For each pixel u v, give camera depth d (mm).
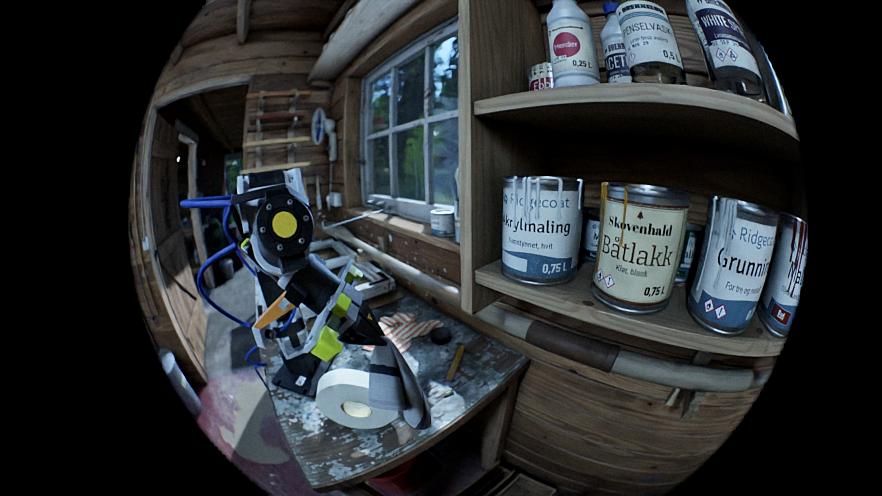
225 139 2662
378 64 993
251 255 191
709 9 62
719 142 196
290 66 1047
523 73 343
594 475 389
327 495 362
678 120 171
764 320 80
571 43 194
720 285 125
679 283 227
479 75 275
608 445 376
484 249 328
